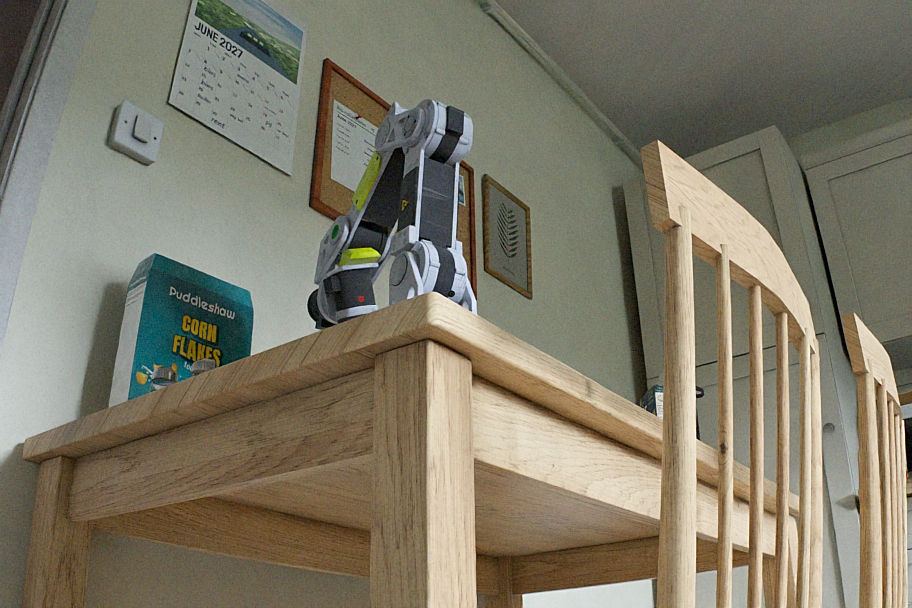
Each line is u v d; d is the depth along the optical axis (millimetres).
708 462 1079
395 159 1077
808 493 828
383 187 1091
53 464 990
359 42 1972
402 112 1042
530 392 800
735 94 3115
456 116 1002
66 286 1156
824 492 2247
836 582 2136
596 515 1353
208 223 1423
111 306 1213
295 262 1582
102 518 1028
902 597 1136
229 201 1479
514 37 2758
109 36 1336
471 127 1019
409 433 650
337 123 1796
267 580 1311
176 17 1482
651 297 2810
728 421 675
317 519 1336
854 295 2650
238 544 1200
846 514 2180
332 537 1362
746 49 2883
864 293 2639
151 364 1108
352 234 1107
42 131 1167
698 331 2668
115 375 1116
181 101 1431
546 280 2436
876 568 927
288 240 1582
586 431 900
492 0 2575
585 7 2704
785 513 763
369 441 701
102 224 1237
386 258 1145
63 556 946
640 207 2966
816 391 927
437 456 639
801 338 897
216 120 1493
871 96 3106
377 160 1084
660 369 2695
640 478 983
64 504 969
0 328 1037
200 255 1389
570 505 1274
